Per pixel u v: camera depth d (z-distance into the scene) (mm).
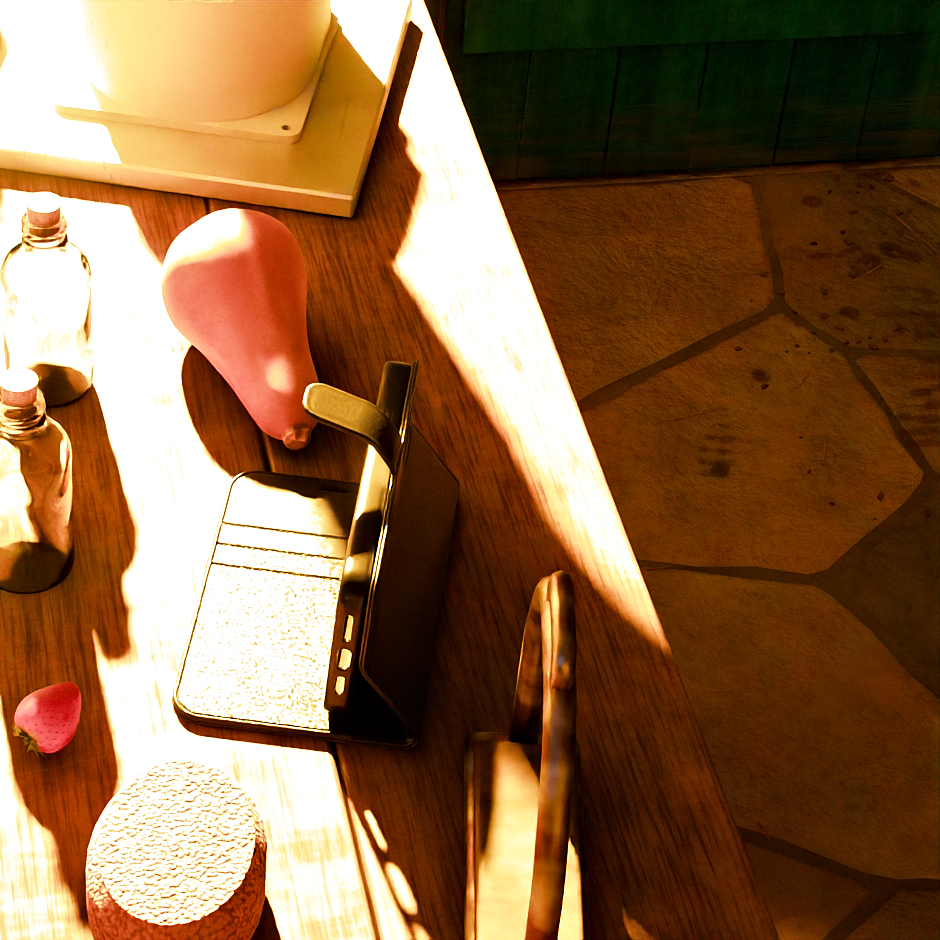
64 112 1294
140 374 1164
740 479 2474
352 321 1207
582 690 1034
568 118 2771
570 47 2691
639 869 965
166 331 1189
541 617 880
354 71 1348
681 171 2870
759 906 956
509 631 1057
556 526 1109
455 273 1242
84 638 1033
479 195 1295
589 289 2689
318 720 1004
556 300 2669
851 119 2857
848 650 2306
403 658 1005
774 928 950
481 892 925
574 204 2804
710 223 2799
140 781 927
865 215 2836
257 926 929
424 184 1298
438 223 1273
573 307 2663
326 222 1266
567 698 848
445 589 1073
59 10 1369
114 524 1086
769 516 2437
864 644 2314
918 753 2215
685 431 2523
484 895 924
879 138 2884
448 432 1151
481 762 974
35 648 1027
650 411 2542
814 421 2553
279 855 956
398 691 991
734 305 2689
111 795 971
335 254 1246
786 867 2105
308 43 1306
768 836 2124
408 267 1243
